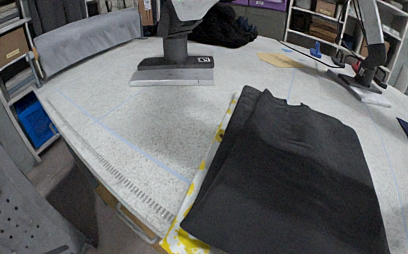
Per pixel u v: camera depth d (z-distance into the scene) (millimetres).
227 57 512
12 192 313
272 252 103
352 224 118
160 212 158
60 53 436
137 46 649
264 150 196
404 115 325
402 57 1024
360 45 1115
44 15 754
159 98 318
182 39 364
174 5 289
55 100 333
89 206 930
